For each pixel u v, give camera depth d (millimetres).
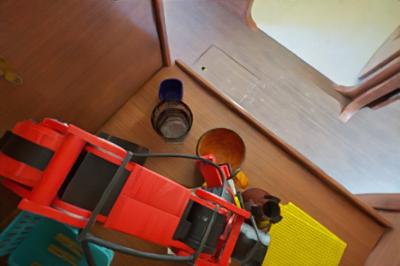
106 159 250
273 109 1630
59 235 564
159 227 279
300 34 1768
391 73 1335
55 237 563
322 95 1663
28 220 540
